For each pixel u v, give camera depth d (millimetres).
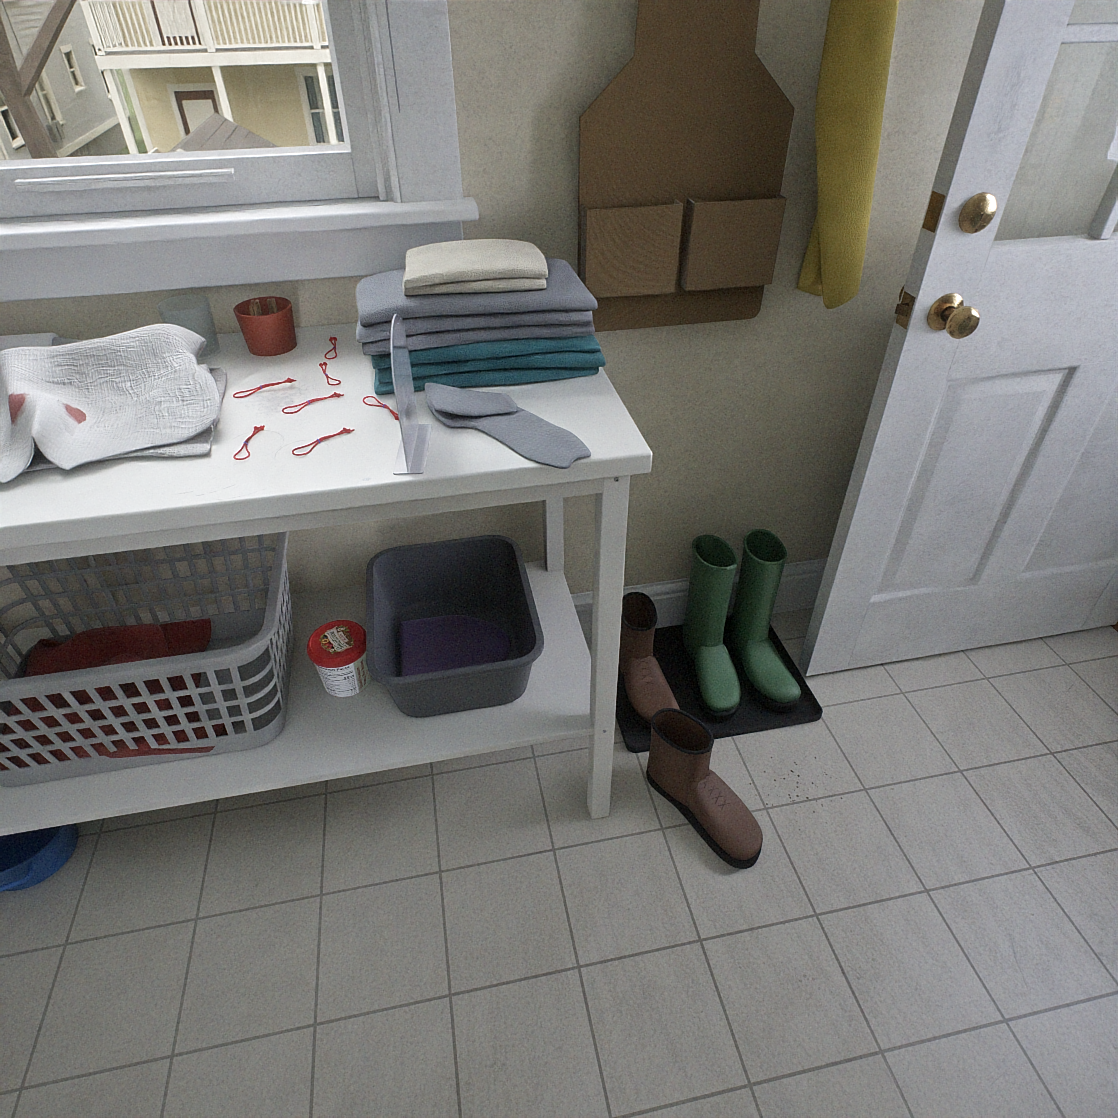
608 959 1340
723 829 1471
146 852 1511
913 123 1334
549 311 1094
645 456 983
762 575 1700
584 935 1374
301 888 1449
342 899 1431
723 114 1224
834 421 1707
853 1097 1174
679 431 1639
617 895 1432
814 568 1975
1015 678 1853
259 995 1299
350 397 1116
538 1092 1183
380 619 1459
